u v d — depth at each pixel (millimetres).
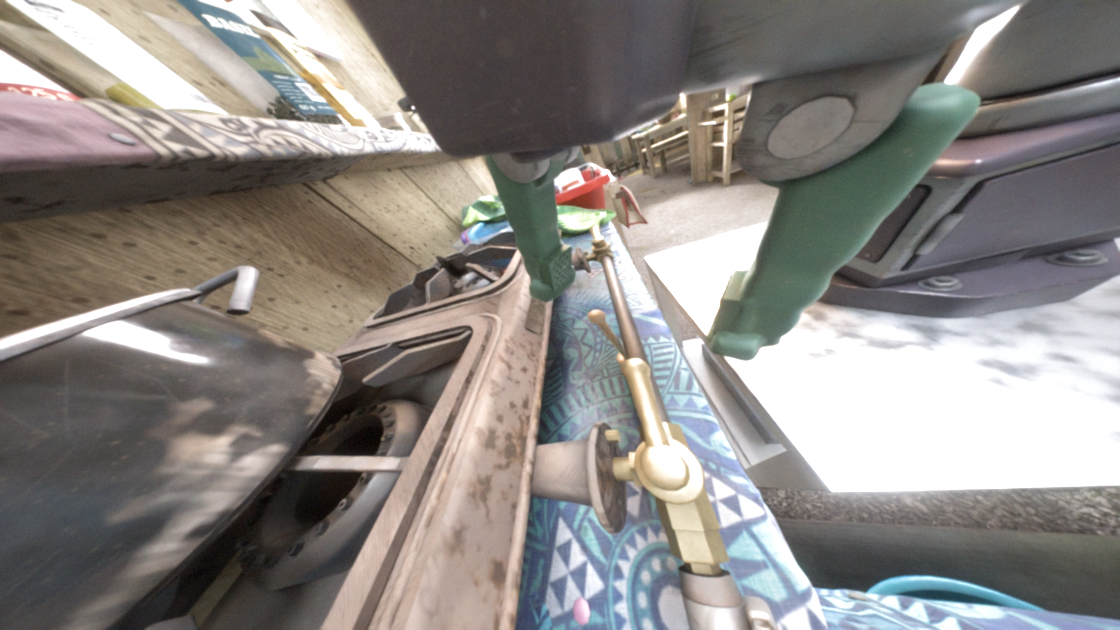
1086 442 159
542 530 146
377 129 354
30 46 166
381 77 594
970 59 167
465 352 149
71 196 160
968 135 176
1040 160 153
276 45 382
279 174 271
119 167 154
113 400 69
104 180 159
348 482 167
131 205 201
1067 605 356
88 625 59
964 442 178
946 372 212
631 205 1268
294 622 132
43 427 59
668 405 178
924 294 237
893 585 361
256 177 253
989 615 101
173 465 73
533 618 119
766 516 120
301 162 266
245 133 205
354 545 115
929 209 185
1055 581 372
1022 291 208
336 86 329
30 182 135
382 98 566
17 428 57
